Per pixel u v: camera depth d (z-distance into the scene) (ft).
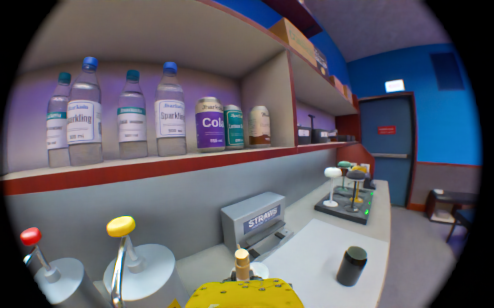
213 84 1.463
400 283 1.566
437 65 2.184
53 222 0.530
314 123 3.081
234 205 1.587
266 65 1.253
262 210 1.490
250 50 1.056
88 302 0.276
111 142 0.914
